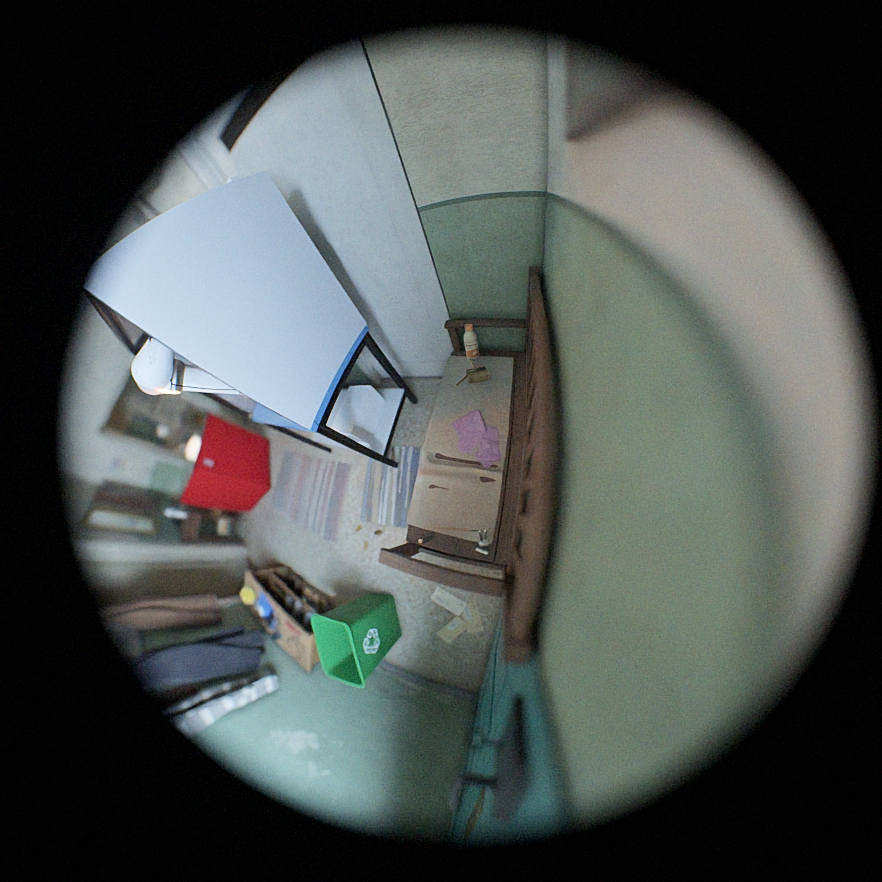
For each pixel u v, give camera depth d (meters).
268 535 1.308
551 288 0.438
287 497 1.427
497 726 0.166
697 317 0.051
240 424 2.204
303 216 0.385
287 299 0.400
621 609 0.082
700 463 0.056
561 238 0.273
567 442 0.308
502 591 0.443
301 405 0.560
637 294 0.099
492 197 0.358
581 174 0.111
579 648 0.104
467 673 0.712
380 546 1.143
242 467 1.240
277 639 0.533
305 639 0.544
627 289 0.111
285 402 0.492
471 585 0.462
